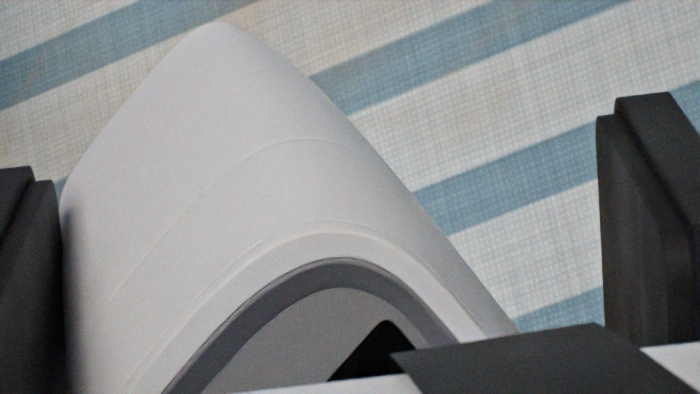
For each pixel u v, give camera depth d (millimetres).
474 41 307
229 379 156
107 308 166
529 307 295
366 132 310
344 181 159
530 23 305
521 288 296
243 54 180
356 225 153
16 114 332
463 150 304
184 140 173
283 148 163
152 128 179
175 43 325
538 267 296
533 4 305
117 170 180
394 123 308
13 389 153
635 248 161
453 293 155
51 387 171
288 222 153
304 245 152
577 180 297
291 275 152
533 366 104
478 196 301
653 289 153
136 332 159
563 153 298
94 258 174
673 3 298
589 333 111
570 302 293
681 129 167
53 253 178
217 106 173
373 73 312
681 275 146
